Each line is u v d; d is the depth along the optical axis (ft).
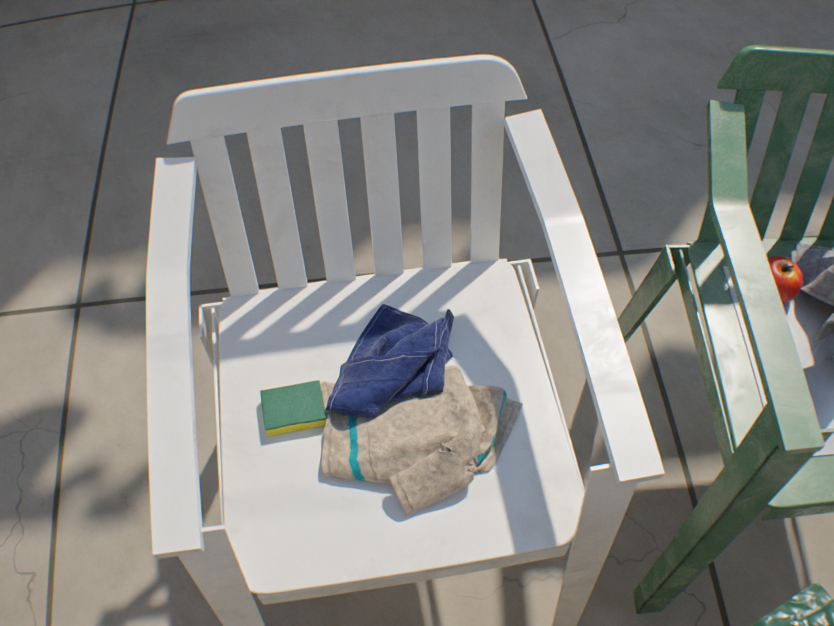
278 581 3.070
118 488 4.808
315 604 4.445
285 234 3.585
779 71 3.275
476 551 3.142
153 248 3.053
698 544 3.548
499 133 3.389
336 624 4.384
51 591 4.442
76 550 4.582
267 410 3.391
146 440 4.989
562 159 6.312
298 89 3.073
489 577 4.536
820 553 4.568
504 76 3.184
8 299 5.580
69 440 4.979
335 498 3.261
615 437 2.694
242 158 6.315
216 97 3.032
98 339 5.396
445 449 3.167
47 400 5.134
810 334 3.683
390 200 3.550
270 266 5.732
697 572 3.883
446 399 3.407
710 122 3.321
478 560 3.124
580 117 6.582
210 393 5.177
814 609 2.155
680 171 6.262
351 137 6.436
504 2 7.465
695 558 3.704
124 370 5.265
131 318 5.490
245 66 6.941
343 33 7.187
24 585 4.448
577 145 6.400
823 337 3.489
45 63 7.062
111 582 4.484
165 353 2.849
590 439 5.008
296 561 3.115
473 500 3.258
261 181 3.361
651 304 4.266
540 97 6.710
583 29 7.249
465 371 3.585
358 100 3.155
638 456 2.658
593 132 6.486
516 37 7.162
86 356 5.322
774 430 2.754
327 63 6.949
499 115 3.324
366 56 7.000
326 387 3.488
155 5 7.505
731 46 7.181
